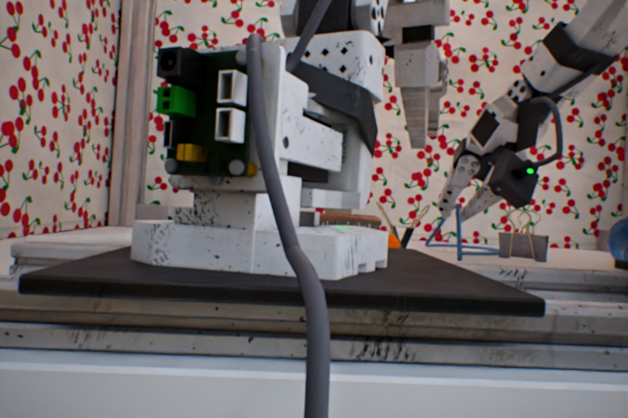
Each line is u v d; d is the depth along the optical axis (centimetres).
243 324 15.4
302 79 21.1
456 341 15.6
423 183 78.4
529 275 27.3
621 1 34.2
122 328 14.9
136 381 13.7
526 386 14.4
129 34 71.3
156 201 76.1
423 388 14.2
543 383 14.5
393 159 78.0
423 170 78.4
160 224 16.7
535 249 53.1
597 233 79.9
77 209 62.3
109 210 70.8
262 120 13.5
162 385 13.7
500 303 14.3
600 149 80.0
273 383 13.9
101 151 68.6
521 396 14.3
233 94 14.4
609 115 80.4
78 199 62.4
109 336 14.8
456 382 14.3
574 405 14.4
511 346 15.6
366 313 15.3
